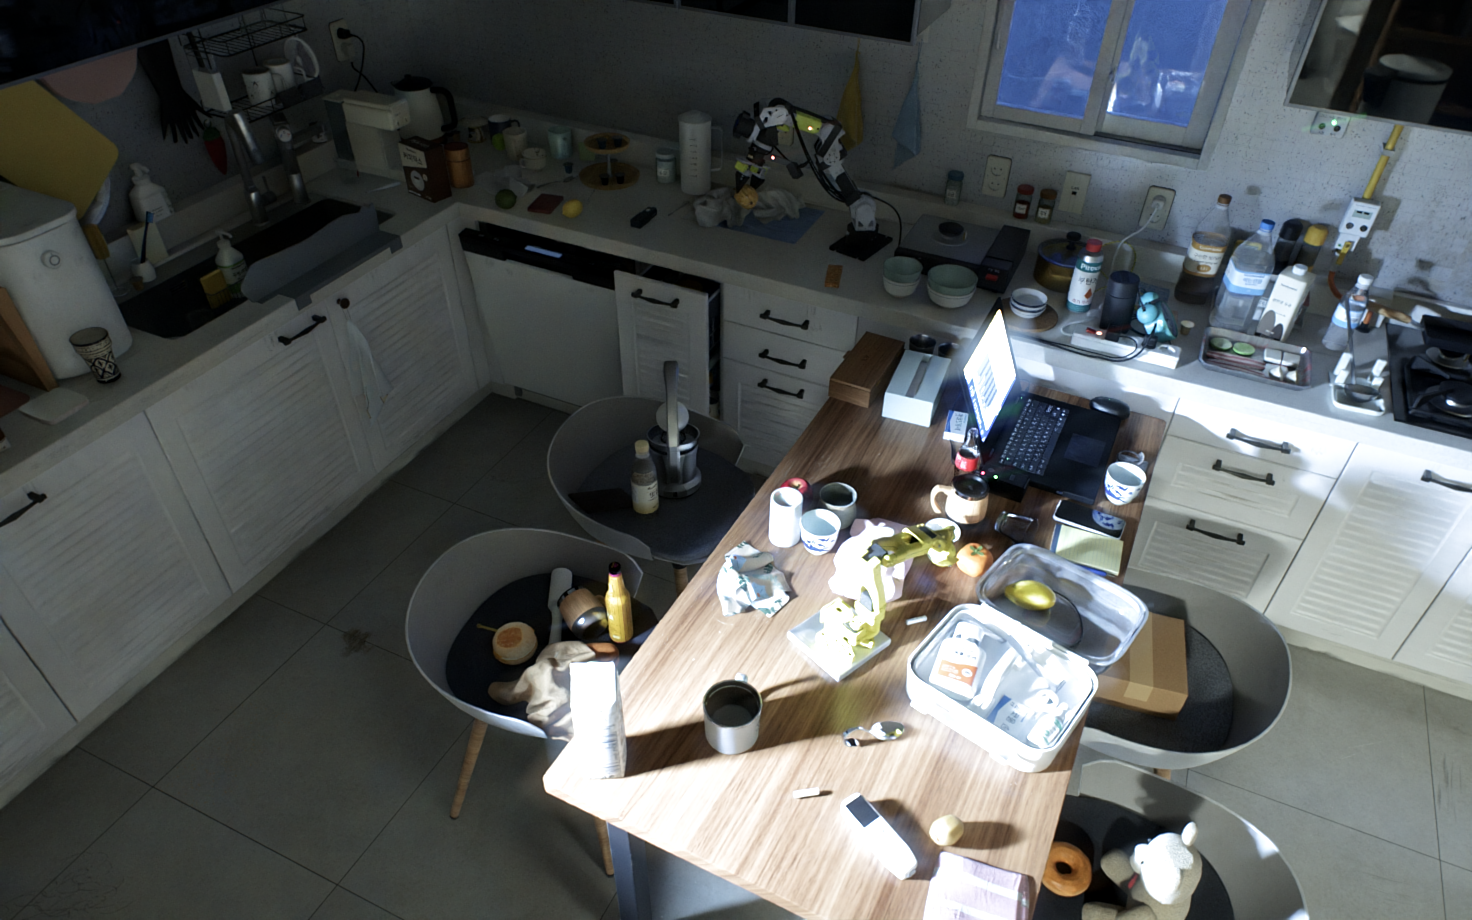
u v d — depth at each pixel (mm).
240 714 2599
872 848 1558
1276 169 2632
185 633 2671
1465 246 2552
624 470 2650
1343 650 2830
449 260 3230
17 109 2390
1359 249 2662
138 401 2313
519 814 2399
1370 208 2513
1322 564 2640
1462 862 2372
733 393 3169
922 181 3074
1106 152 2786
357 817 2380
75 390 2304
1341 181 2583
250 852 2303
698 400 3102
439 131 3455
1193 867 1571
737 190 2779
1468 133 2125
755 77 3102
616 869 1904
